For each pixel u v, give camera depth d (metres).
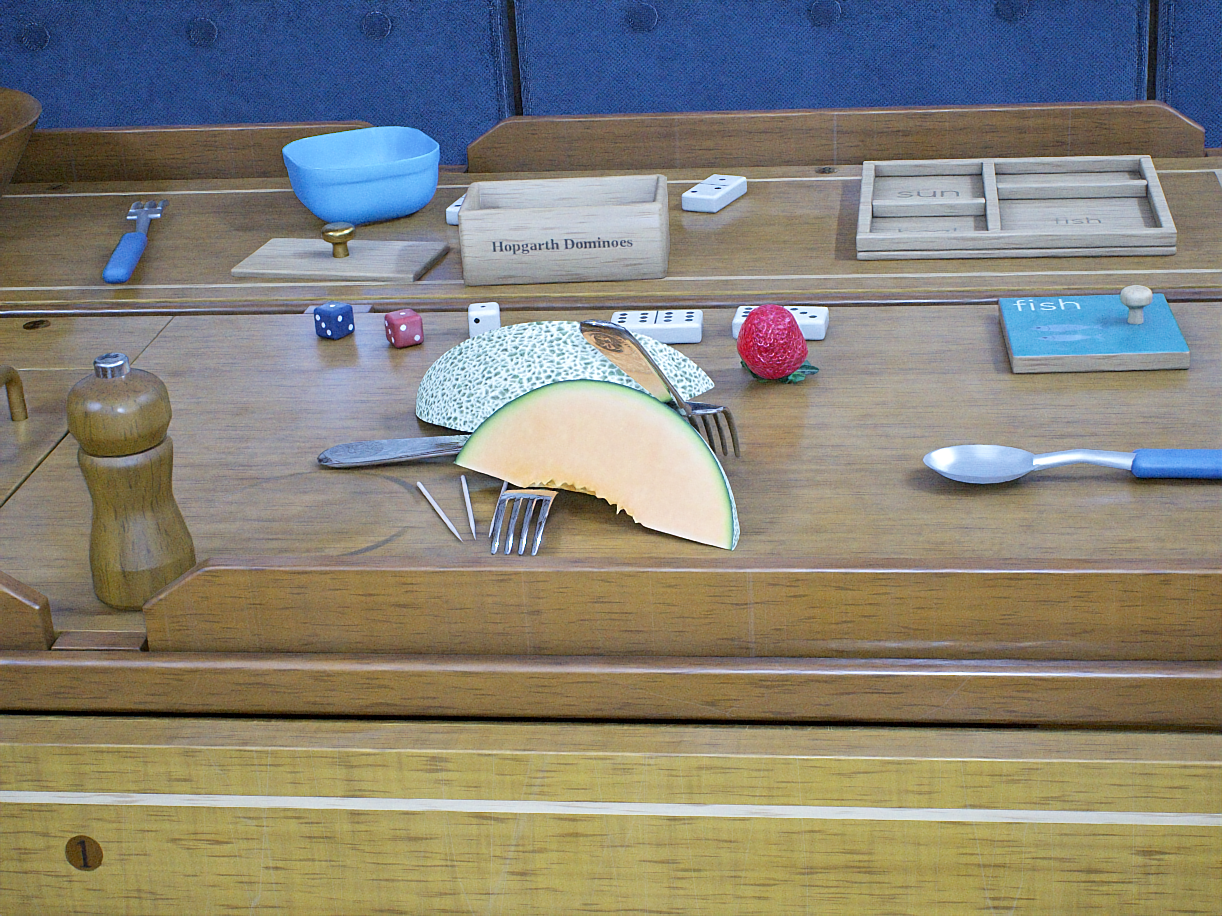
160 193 1.585
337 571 0.905
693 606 0.891
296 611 0.916
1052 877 0.865
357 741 0.896
